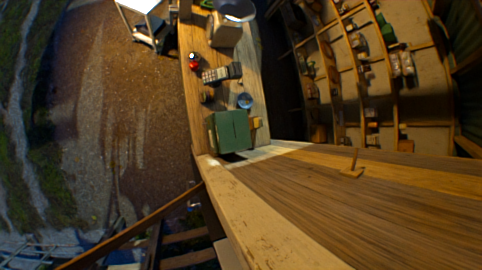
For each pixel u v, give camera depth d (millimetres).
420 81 597
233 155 886
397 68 684
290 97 2219
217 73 754
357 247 123
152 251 977
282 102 2161
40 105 897
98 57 1202
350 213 193
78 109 1165
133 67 1395
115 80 1327
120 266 811
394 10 555
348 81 1365
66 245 904
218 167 554
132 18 1295
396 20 589
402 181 200
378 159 356
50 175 998
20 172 747
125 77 1371
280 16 1963
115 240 215
